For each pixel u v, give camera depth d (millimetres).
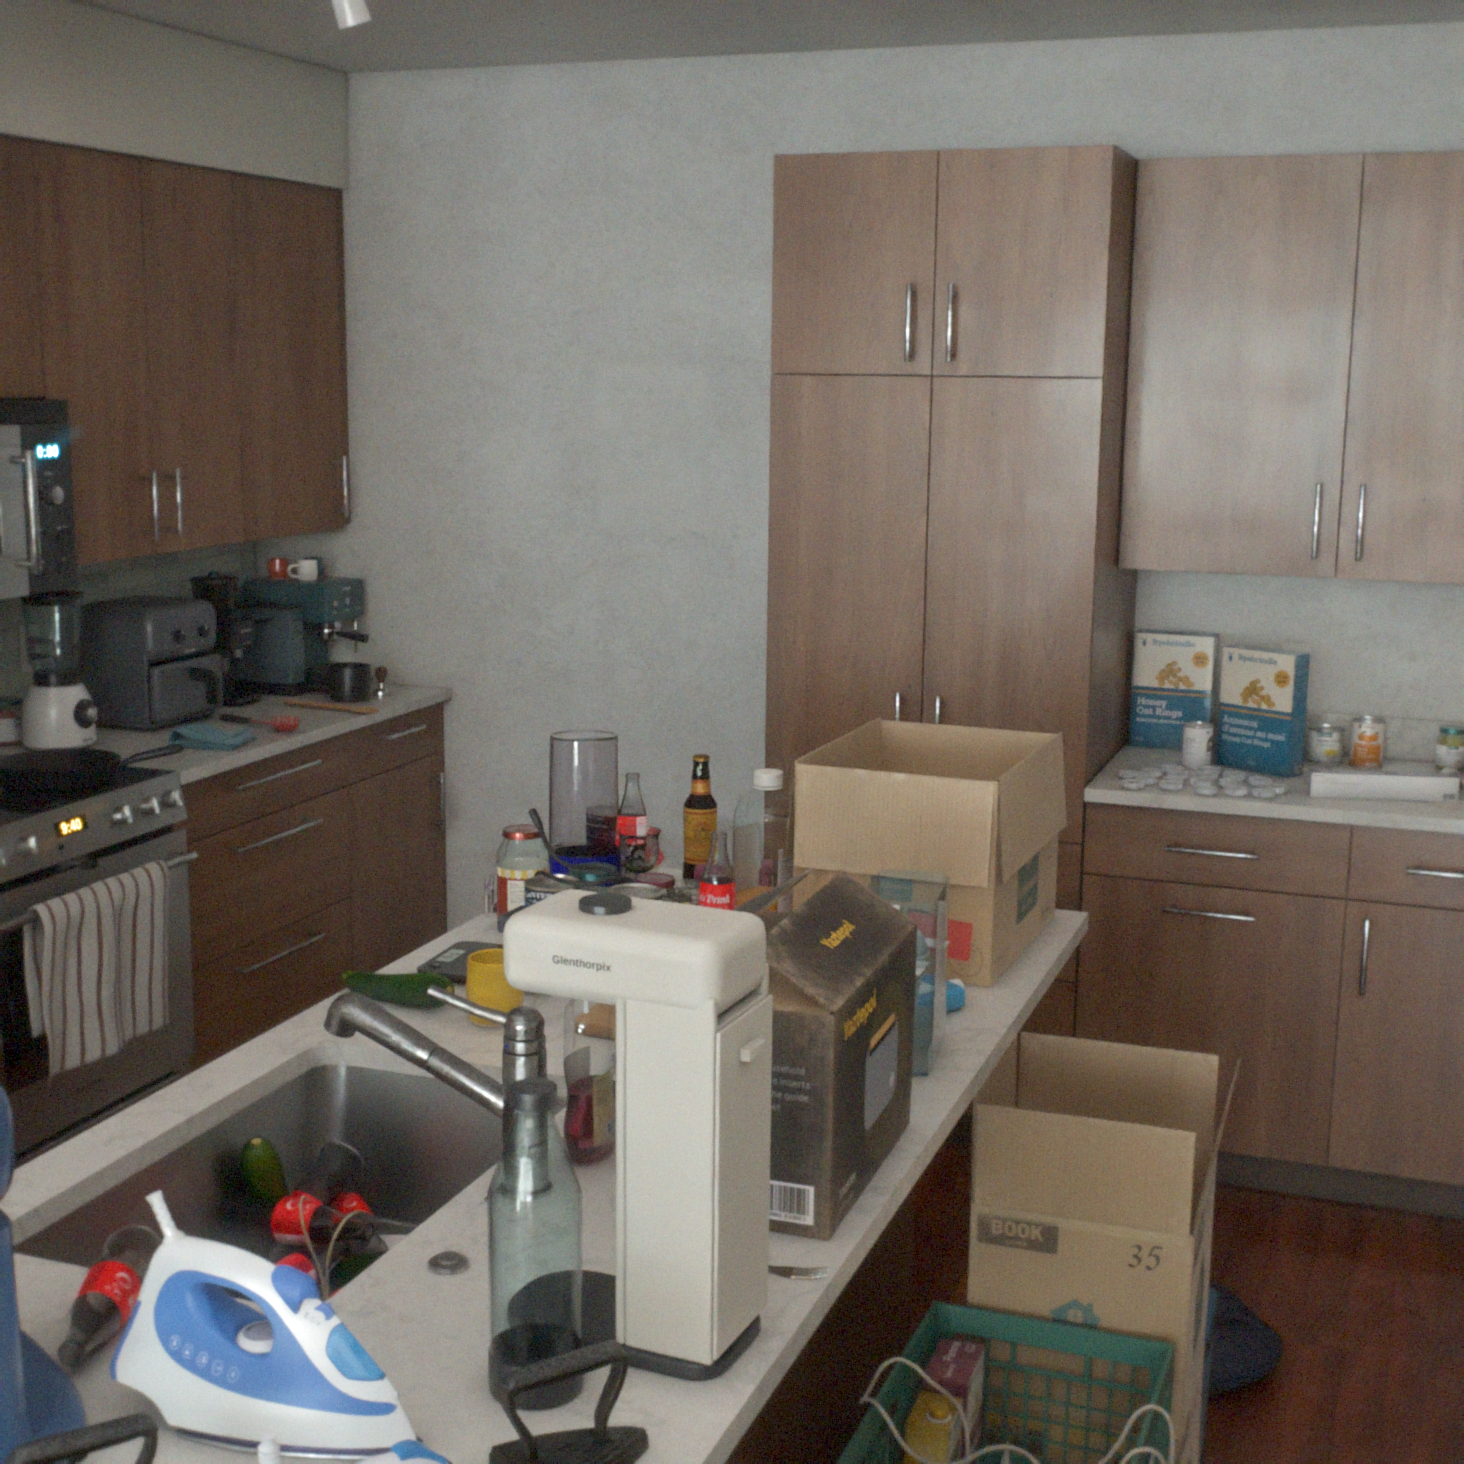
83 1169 2238
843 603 4479
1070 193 4146
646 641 5344
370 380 5501
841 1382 3136
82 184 4410
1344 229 4237
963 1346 2812
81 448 4476
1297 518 4375
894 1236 3393
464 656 5549
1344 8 4240
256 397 5109
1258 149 4580
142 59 4541
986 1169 2825
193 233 4805
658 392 5207
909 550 4403
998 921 2939
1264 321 4327
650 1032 1744
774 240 4388
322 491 5441
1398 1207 4344
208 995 4609
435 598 5549
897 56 4835
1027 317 4222
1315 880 4215
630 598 5339
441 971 2922
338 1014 2221
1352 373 4282
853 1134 2135
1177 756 4699
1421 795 4235
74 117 4338
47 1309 1908
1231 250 4326
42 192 4289
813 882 3011
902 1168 2267
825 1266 2006
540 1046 2151
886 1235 3339
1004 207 4199
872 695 4493
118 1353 1705
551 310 5273
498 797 5589
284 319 5202
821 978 2078
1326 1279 4006
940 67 4803
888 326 4331
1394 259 4212
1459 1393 3562
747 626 5234
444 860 5671
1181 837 4300
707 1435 1697
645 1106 1759
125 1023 4150
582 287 5231
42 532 4274
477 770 5598
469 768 5606
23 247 4246
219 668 5040
